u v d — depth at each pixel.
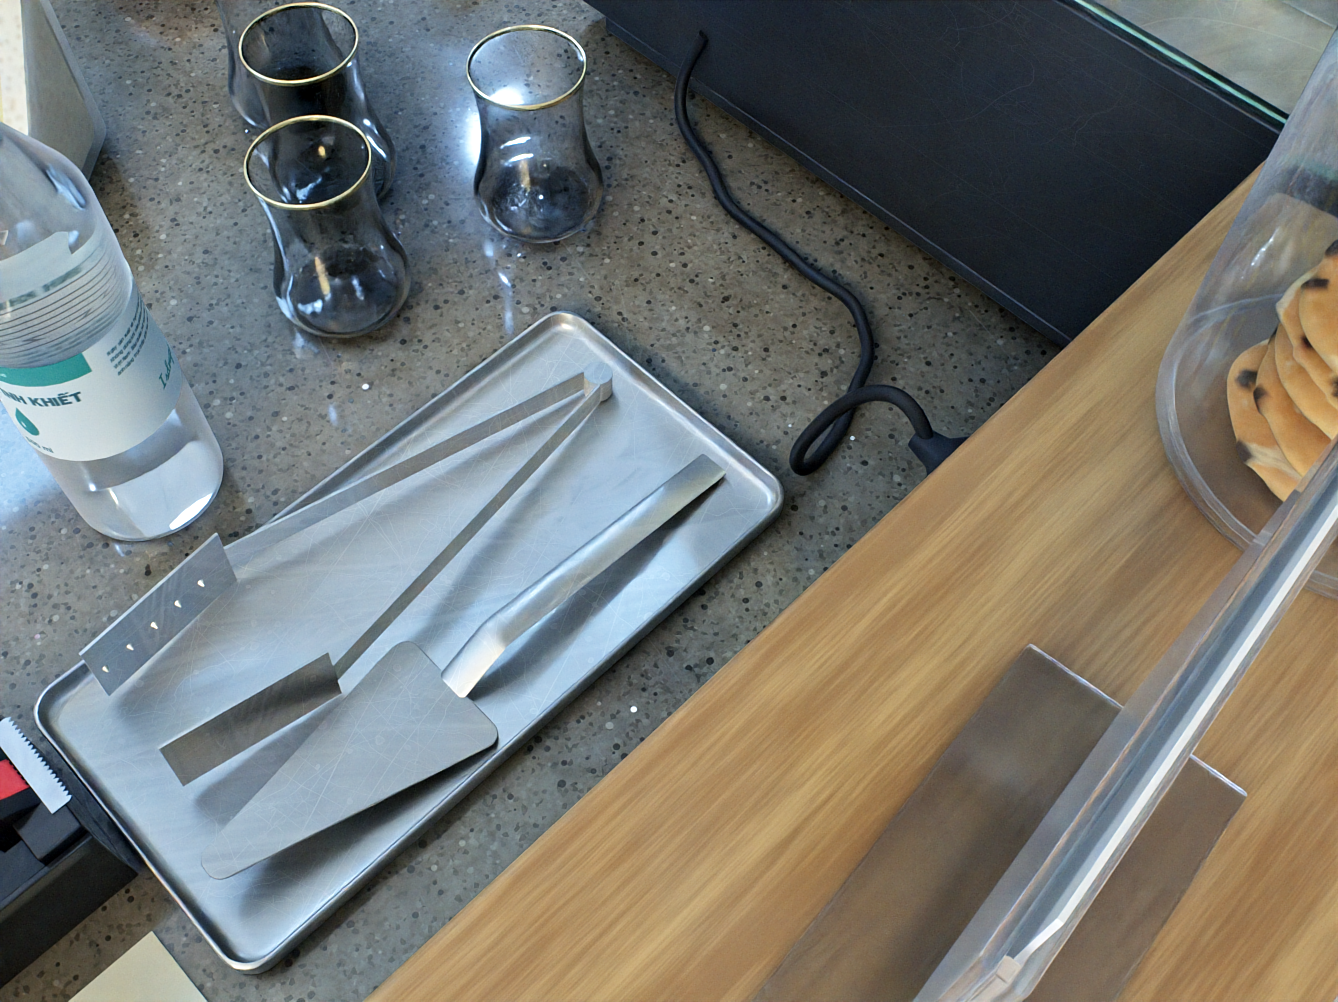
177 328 0.600
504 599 0.528
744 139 0.664
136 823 0.480
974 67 0.519
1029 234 0.554
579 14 0.711
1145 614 0.335
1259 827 0.307
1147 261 0.515
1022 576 0.340
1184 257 0.396
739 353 0.596
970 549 0.344
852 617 0.334
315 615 0.524
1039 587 0.339
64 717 0.501
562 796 0.490
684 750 0.316
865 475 0.563
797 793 0.311
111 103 0.674
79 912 0.459
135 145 0.659
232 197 0.642
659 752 0.315
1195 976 0.290
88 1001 0.450
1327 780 0.313
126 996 0.451
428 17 0.709
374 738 0.490
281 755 0.494
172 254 0.623
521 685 0.509
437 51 0.696
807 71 0.592
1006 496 0.353
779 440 0.572
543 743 0.501
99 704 0.504
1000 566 0.342
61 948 0.460
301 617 0.523
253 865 0.457
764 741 0.317
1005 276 0.581
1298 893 0.299
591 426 0.571
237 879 0.470
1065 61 0.484
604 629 0.522
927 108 0.552
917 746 0.317
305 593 0.529
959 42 0.516
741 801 0.310
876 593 0.338
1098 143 0.497
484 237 0.630
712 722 0.319
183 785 0.482
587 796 0.310
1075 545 0.345
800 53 0.588
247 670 0.512
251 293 0.611
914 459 0.567
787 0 0.573
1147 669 0.327
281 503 0.554
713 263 0.622
